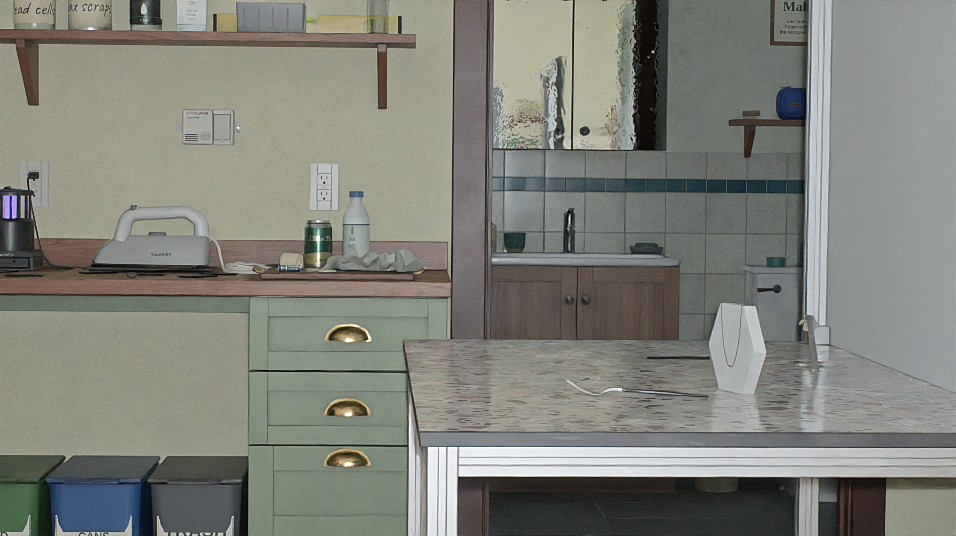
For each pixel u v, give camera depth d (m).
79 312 4.718
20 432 4.728
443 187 4.732
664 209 7.278
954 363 2.955
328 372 4.291
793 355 3.530
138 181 4.706
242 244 4.707
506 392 2.901
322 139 4.716
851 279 3.594
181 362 4.732
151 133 4.701
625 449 2.490
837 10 3.718
